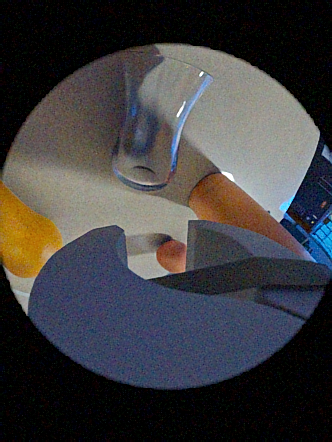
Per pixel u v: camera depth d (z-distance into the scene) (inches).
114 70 3.38
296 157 10.87
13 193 3.91
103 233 2.86
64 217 5.97
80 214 6.24
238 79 4.82
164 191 7.43
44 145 3.91
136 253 10.56
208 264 3.05
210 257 2.96
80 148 4.47
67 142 4.17
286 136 8.42
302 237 153.15
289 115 7.18
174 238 11.42
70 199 5.54
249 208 6.24
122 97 3.98
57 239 4.87
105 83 3.54
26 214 3.98
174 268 9.84
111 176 5.66
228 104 5.47
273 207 16.70
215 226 3.14
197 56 3.81
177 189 7.73
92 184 5.54
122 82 3.69
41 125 3.51
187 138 5.88
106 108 4.01
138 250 10.39
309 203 73.80
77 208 5.96
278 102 6.26
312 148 11.09
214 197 7.08
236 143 7.17
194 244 3.46
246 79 4.90
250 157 8.41
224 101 5.32
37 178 4.44
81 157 4.68
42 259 4.26
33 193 4.69
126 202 6.89
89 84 3.38
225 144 6.93
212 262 2.93
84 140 4.36
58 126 3.76
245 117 6.24
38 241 4.15
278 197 15.17
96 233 2.93
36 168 4.22
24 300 7.96
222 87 4.87
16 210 3.64
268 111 6.46
